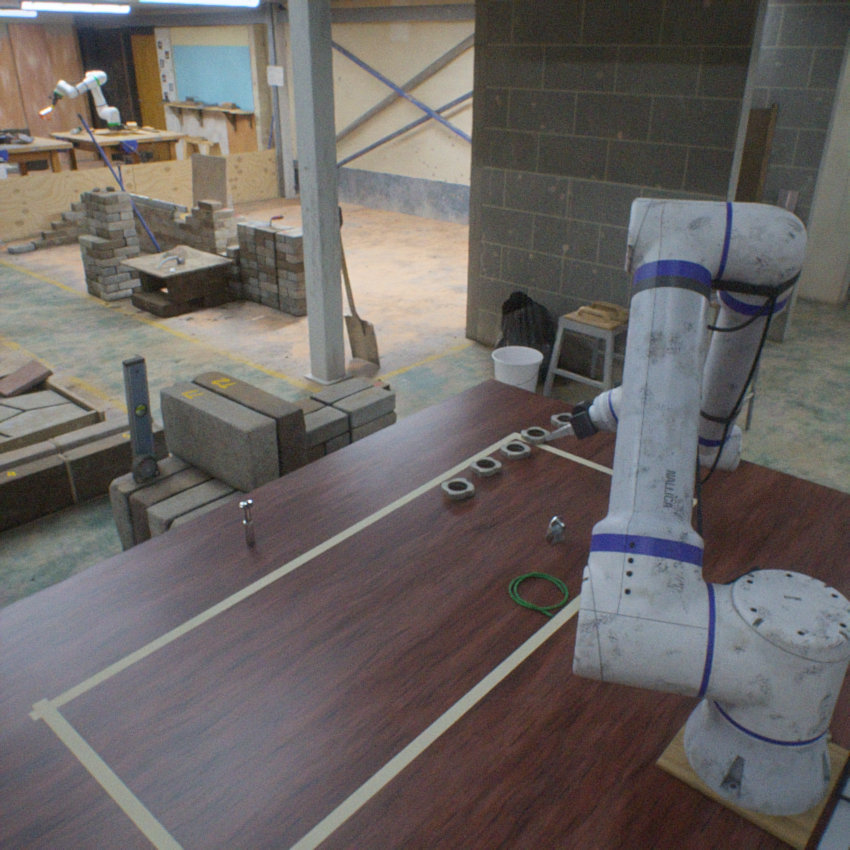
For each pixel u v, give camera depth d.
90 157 13.153
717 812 1.083
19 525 3.198
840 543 1.673
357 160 9.451
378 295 6.216
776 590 1.058
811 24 4.558
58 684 1.292
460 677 1.312
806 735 1.033
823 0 4.480
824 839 1.050
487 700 1.266
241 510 1.777
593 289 4.530
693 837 1.048
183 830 1.053
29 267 6.930
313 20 3.791
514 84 4.448
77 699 1.262
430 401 4.376
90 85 9.012
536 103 4.393
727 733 1.083
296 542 1.664
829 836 1.054
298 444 2.260
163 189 8.875
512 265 4.864
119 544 3.111
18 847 1.029
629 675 1.055
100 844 1.034
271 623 1.431
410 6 7.840
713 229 1.185
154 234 7.249
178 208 6.904
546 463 1.986
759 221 1.173
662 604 1.044
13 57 11.858
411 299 6.124
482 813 1.080
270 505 1.797
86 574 1.559
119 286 6.047
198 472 2.331
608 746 1.184
